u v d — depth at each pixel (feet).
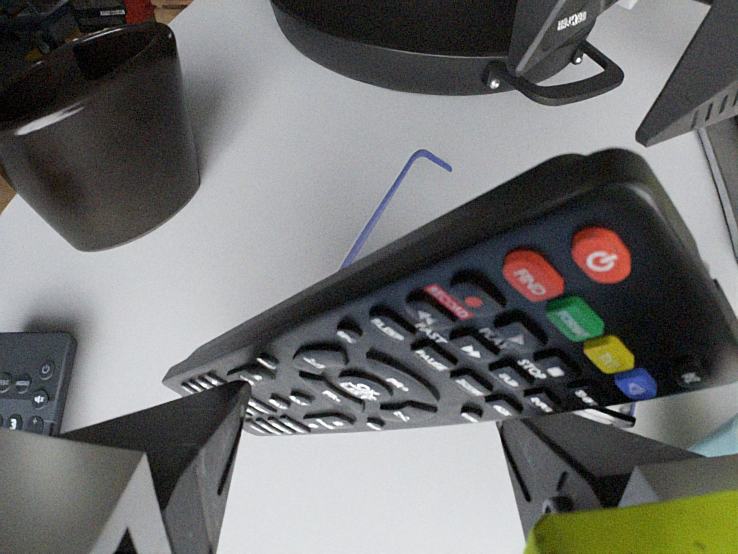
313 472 0.640
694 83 0.294
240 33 1.293
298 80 1.145
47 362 0.647
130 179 0.738
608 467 0.220
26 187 0.650
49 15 5.768
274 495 0.621
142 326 0.764
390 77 1.034
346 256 0.681
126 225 0.814
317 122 1.050
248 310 0.784
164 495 0.186
